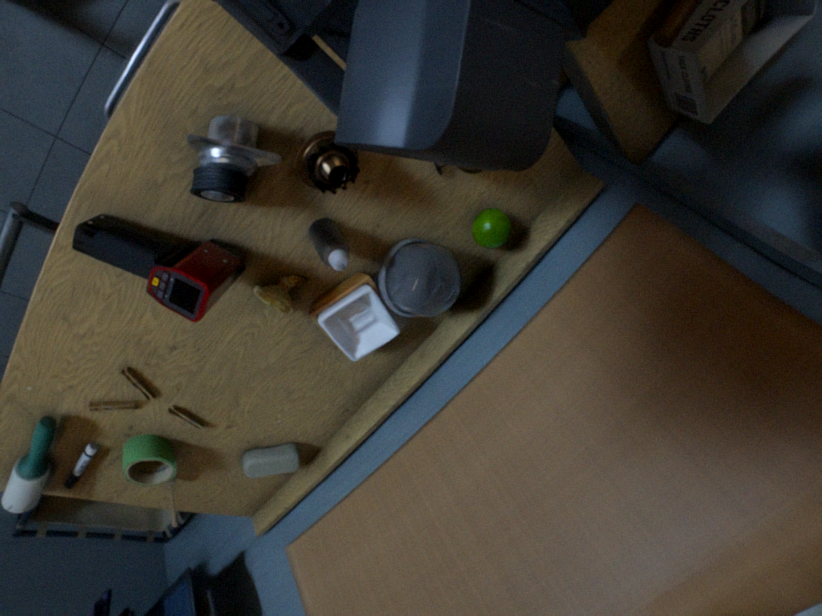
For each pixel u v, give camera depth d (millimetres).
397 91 111
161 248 414
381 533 320
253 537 935
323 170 424
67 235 403
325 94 218
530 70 102
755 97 505
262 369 646
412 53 107
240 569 926
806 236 416
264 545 898
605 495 222
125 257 394
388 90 112
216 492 802
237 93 399
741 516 171
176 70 359
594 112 527
